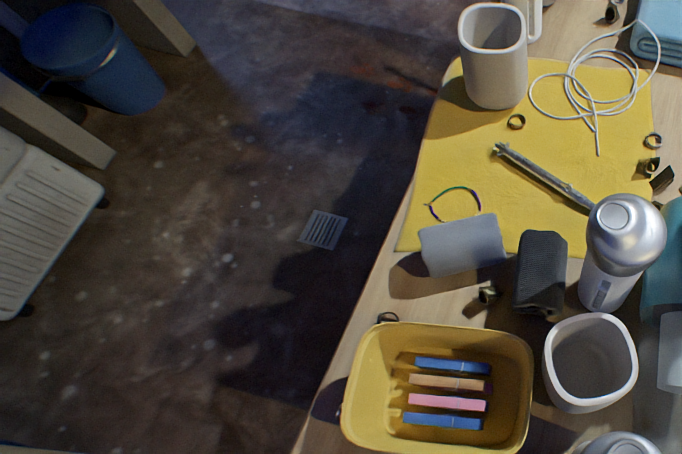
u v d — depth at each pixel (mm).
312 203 1458
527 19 591
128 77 1454
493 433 447
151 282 1353
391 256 513
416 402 427
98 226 1413
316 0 1774
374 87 1629
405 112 1592
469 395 460
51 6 1565
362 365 412
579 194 529
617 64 621
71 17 1428
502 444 436
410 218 529
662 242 353
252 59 1663
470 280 505
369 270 1381
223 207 1446
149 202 1447
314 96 1609
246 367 1270
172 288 1347
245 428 1214
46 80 1604
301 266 1381
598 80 608
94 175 1477
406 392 459
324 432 446
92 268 1364
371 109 1594
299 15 1744
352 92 1619
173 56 1660
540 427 452
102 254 1381
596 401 364
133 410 1224
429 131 573
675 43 592
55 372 1255
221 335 1301
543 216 535
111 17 1404
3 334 1289
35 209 1228
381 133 1559
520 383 463
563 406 402
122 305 1326
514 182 550
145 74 1507
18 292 1244
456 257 465
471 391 445
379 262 510
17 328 1296
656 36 586
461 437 445
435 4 1780
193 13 1736
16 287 1236
